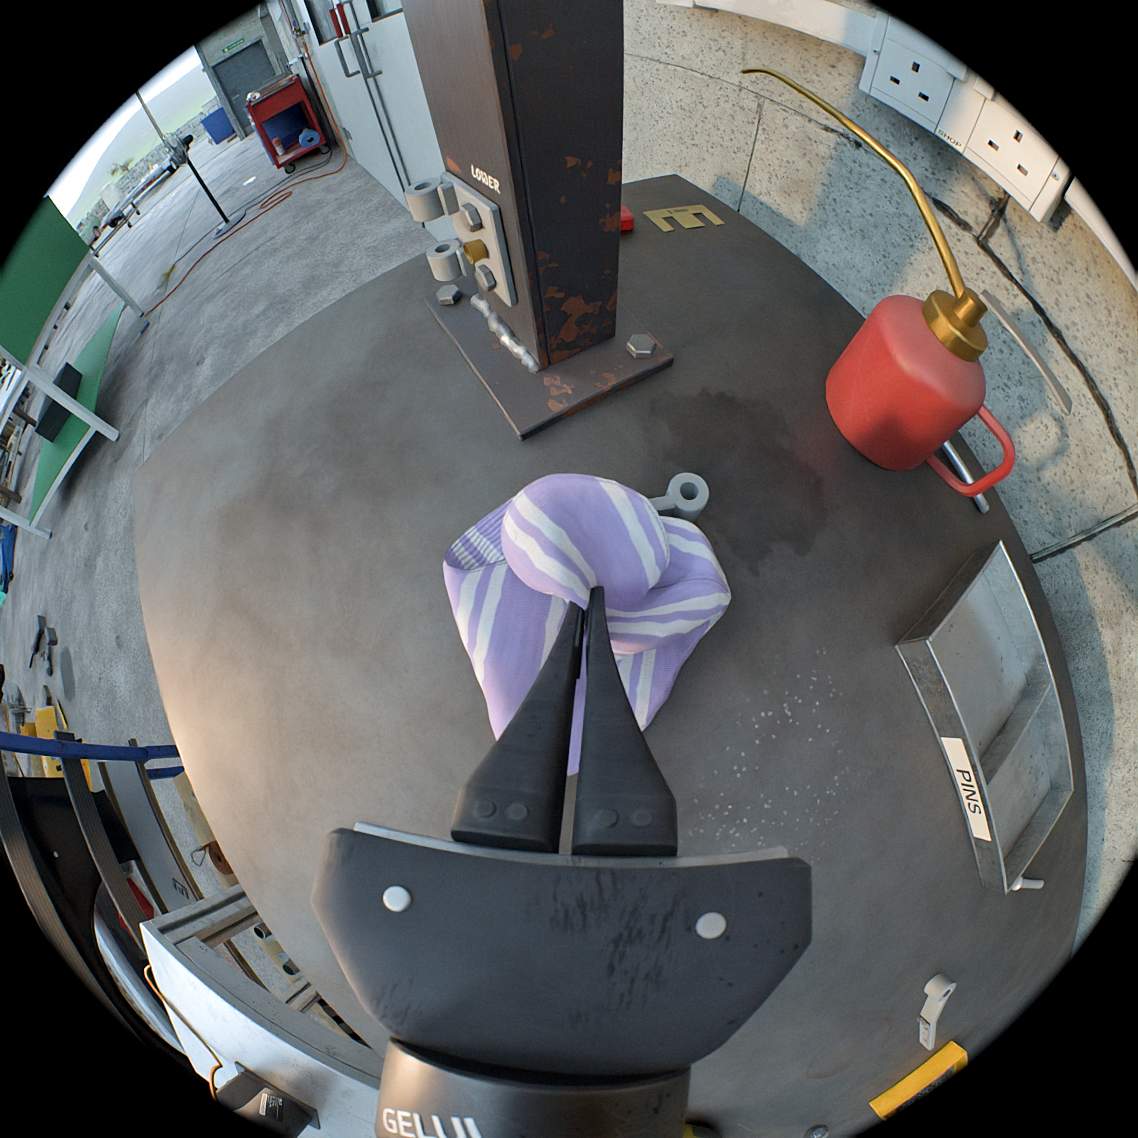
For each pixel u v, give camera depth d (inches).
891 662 7.55
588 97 3.55
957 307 4.89
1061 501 7.27
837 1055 4.50
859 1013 5.02
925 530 8.19
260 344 57.26
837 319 9.80
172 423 55.20
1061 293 3.94
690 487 7.92
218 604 8.61
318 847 7.16
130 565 48.77
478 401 9.43
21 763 38.41
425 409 9.47
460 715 7.82
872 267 10.11
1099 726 6.30
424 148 35.74
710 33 6.16
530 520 6.06
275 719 7.89
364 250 61.42
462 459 9.08
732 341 9.60
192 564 8.93
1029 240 3.91
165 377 59.20
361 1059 6.27
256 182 85.88
